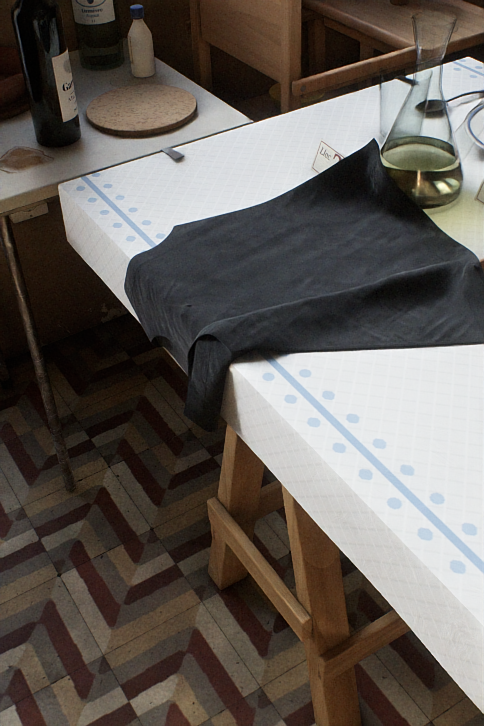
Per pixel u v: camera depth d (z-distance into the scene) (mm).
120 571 1608
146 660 1465
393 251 1051
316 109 1377
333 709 1297
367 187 1137
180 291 1001
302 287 1001
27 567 1624
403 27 1698
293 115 1363
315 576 1163
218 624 1513
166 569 1608
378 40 1737
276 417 849
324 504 824
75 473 1803
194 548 1642
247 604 1542
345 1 1832
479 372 878
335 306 952
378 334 929
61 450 1674
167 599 1557
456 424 823
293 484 872
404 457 793
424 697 1394
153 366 2058
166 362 2068
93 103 1481
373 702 1391
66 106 1341
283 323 932
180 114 1432
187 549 1641
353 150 1263
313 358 906
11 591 1584
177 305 983
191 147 1292
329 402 853
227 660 1459
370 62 1540
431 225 1088
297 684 1420
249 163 1245
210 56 1932
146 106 1462
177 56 1888
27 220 1914
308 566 1148
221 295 995
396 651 1459
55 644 1496
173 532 1674
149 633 1505
